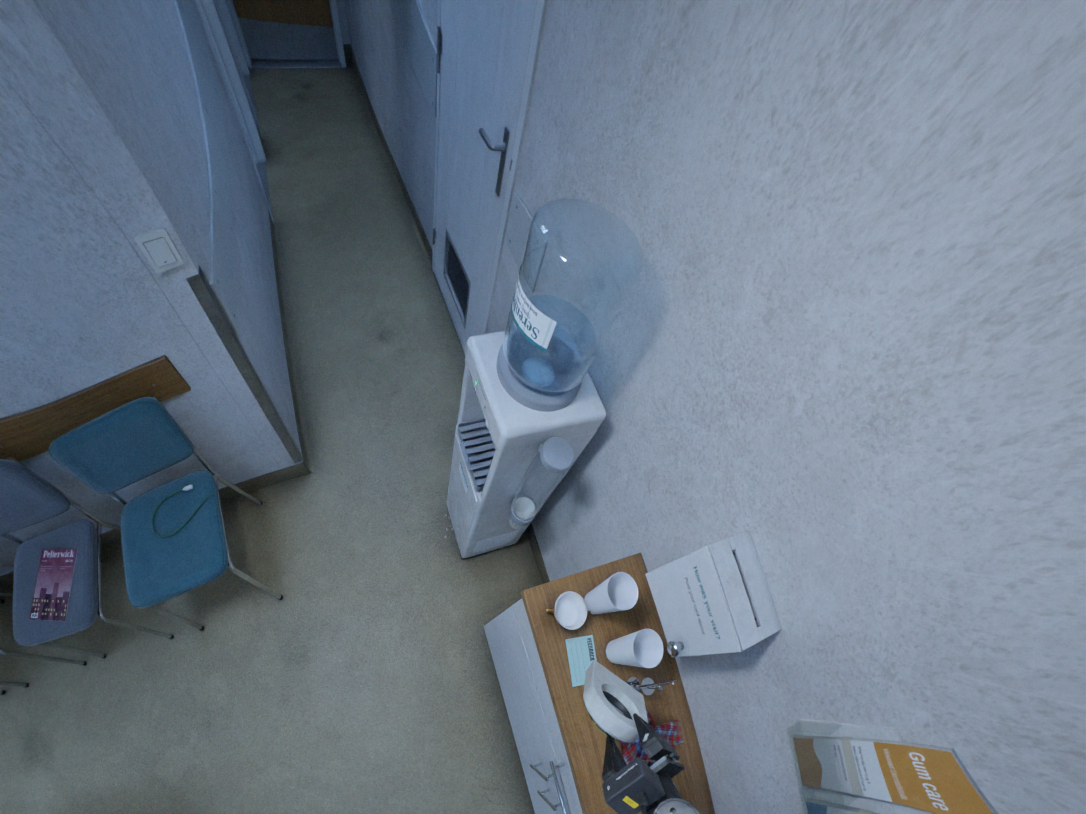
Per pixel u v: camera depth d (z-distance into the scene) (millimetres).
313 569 1672
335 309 1956
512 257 1151
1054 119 267
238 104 1902
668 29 454
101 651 1501
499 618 1277
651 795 389
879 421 352
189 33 1041
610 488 1027
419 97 1410
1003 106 278
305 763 1518
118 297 693
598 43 552
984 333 286
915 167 302
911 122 303
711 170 443
